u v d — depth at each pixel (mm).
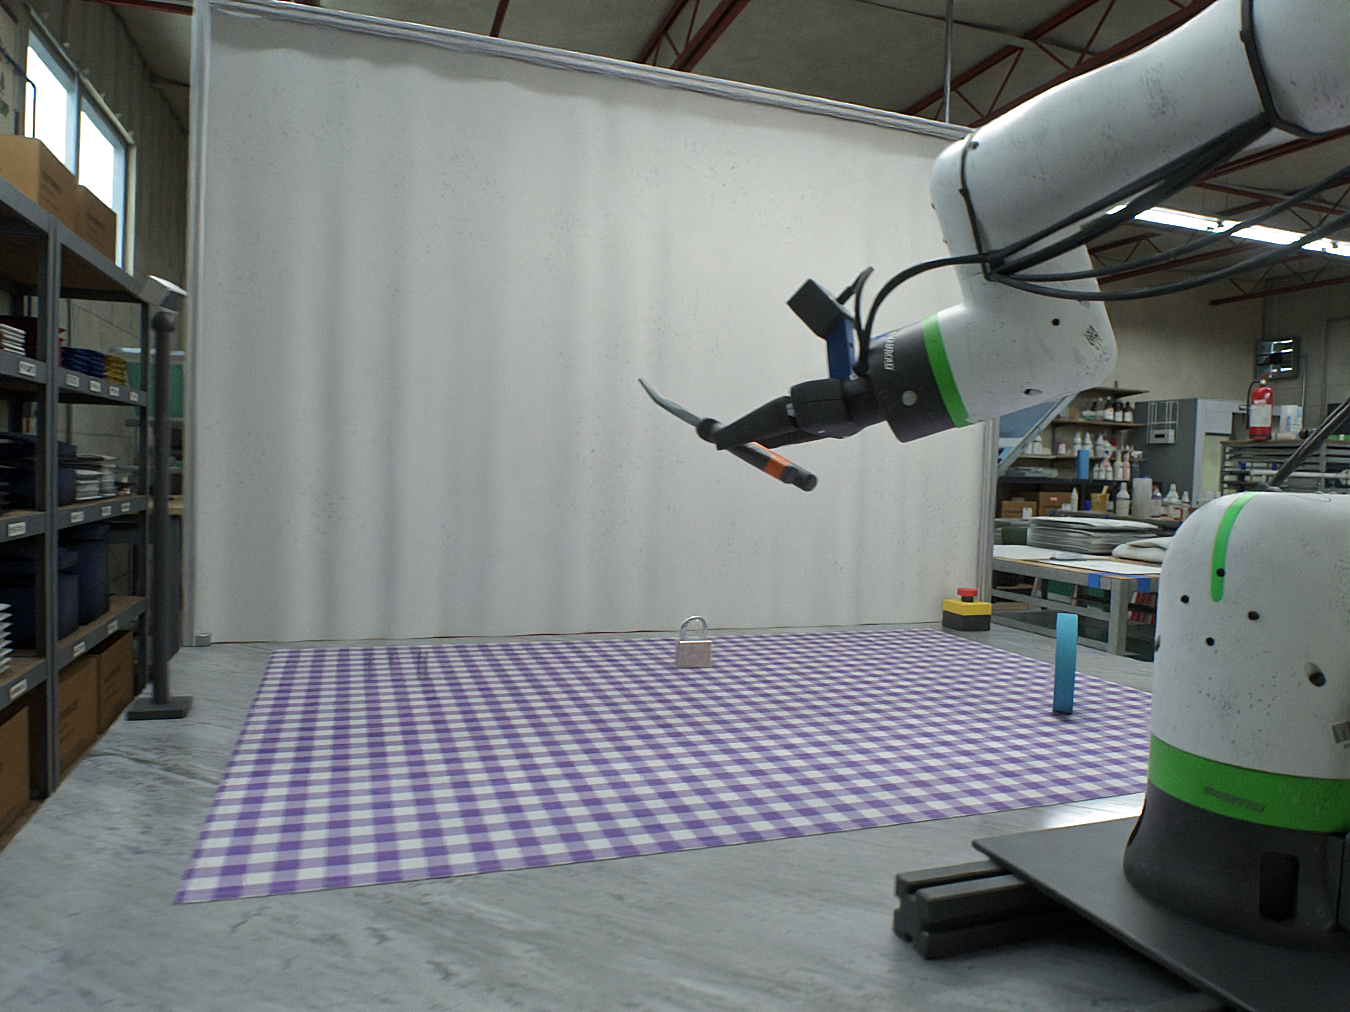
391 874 654
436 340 1527
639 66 1588
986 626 1799
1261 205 7255
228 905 598
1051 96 660
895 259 1815
